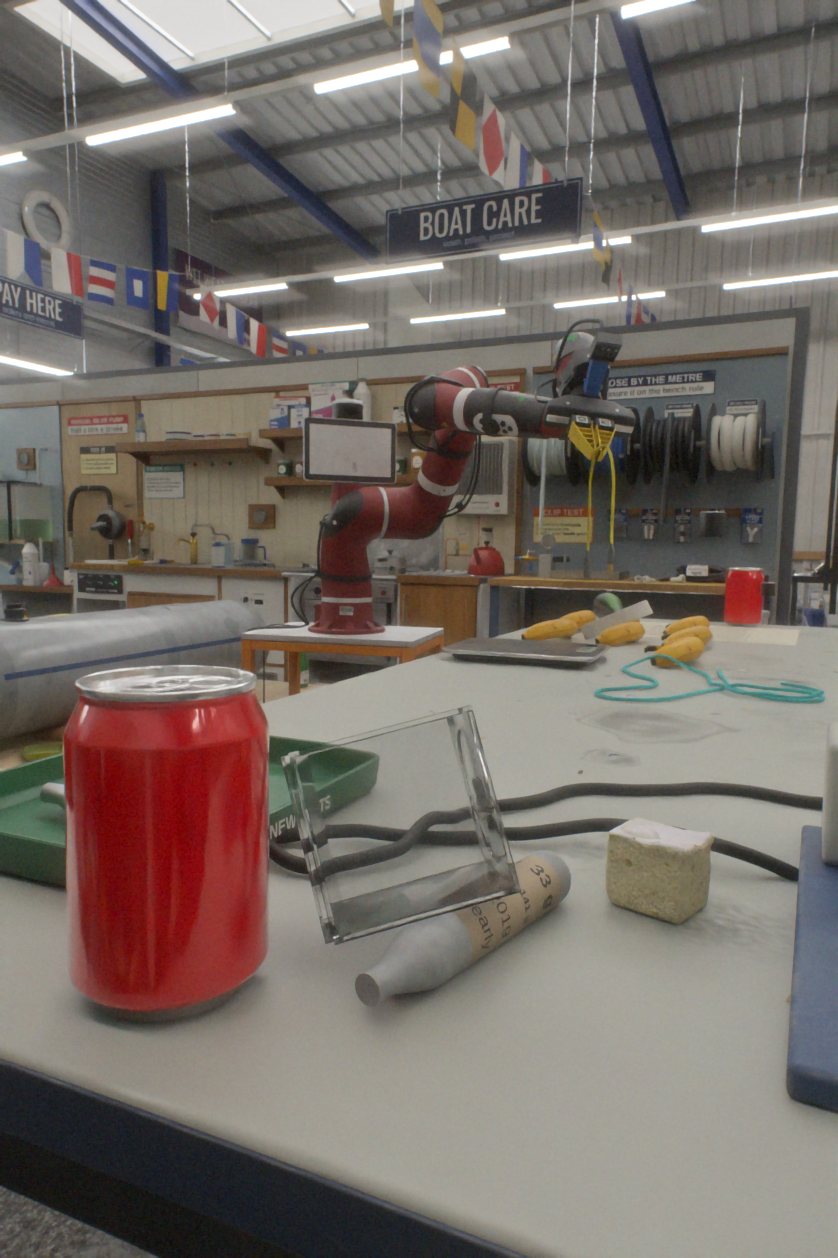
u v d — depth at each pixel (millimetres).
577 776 642
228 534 5194
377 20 9016
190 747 298
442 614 4021
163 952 302
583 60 9743
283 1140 254
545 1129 260
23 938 377
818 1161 251
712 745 747
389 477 2312
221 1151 257
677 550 4096
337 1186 241
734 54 9352
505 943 376
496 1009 324
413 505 2219
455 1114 266
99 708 303
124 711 299
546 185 5626
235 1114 265
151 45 9754
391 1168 243
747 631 1701
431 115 10827
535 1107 270
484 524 4495
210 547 5260
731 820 548
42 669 2080
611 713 878
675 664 1200
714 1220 228
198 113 6932
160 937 302
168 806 297
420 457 4495
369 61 6283
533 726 811
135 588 4825
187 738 299
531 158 11630
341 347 15145
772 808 574
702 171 11881
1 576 6041
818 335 12035
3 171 10451
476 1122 263
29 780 565
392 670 1141
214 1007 322
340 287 15085
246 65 9860
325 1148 251
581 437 1384
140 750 294
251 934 324
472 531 4526
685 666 1173
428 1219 230
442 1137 256
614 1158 249
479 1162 246
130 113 11183
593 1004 329
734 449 3683
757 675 1145
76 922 312
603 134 11091
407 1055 295
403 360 4652
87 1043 301
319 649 2192
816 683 1088
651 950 373
